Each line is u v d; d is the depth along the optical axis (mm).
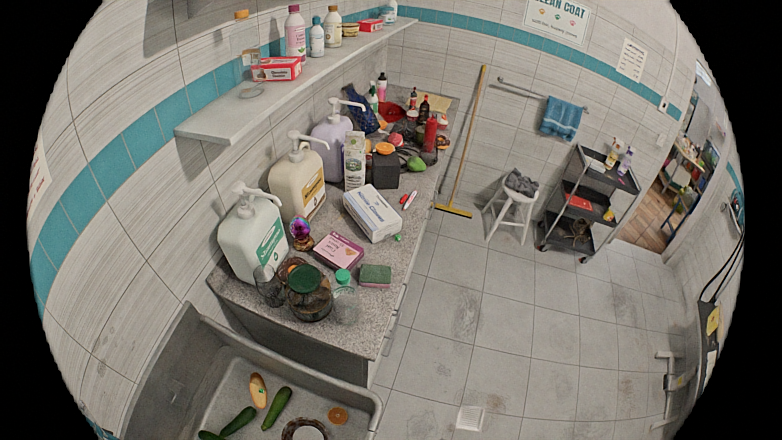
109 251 436
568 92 1622
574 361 1582
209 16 503
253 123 572
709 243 1509
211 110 604
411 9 1594
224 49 607
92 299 386
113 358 437
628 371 1469
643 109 1422
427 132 1337
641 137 1563
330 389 800
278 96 648
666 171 3076
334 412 895
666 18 804
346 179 1149
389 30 1244
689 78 1001
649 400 1251
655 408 1178
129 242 495
